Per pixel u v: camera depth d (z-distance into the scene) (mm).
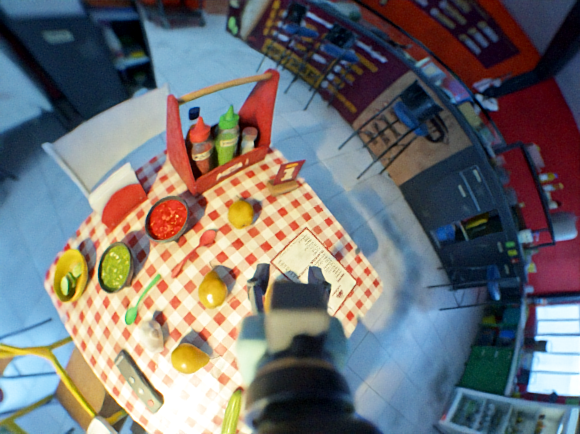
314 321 64
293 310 62
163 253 286
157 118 187
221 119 202
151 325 247
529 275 2683
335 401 68
